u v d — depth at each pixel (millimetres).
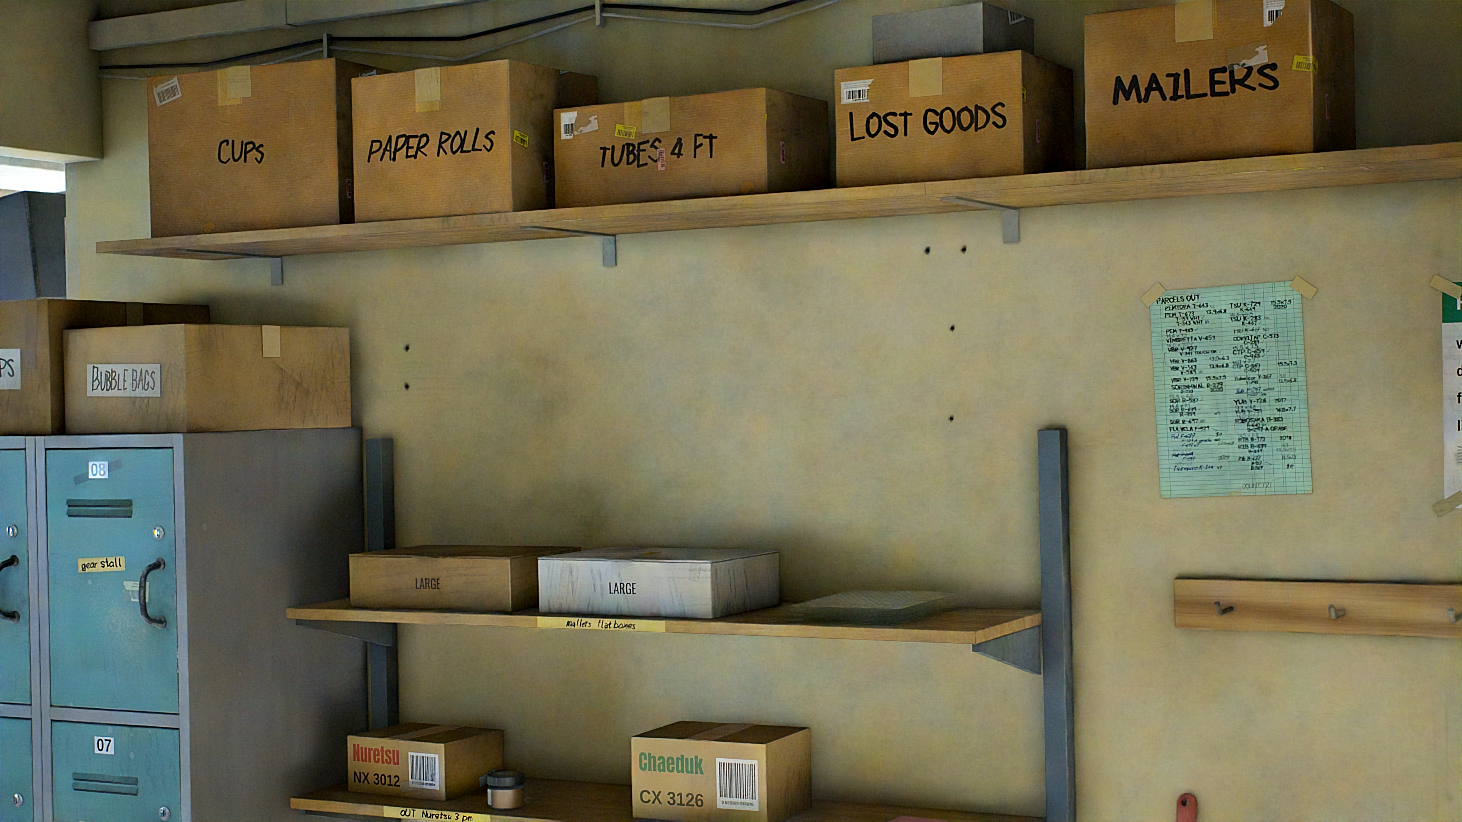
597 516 3425
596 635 3429
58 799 3388
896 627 2870
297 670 3483
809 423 3243
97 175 3926
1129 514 3007
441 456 3569
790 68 3250
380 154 3287
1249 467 2924
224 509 3336
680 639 3355
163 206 3531
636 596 3093
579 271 3435
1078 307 3038
